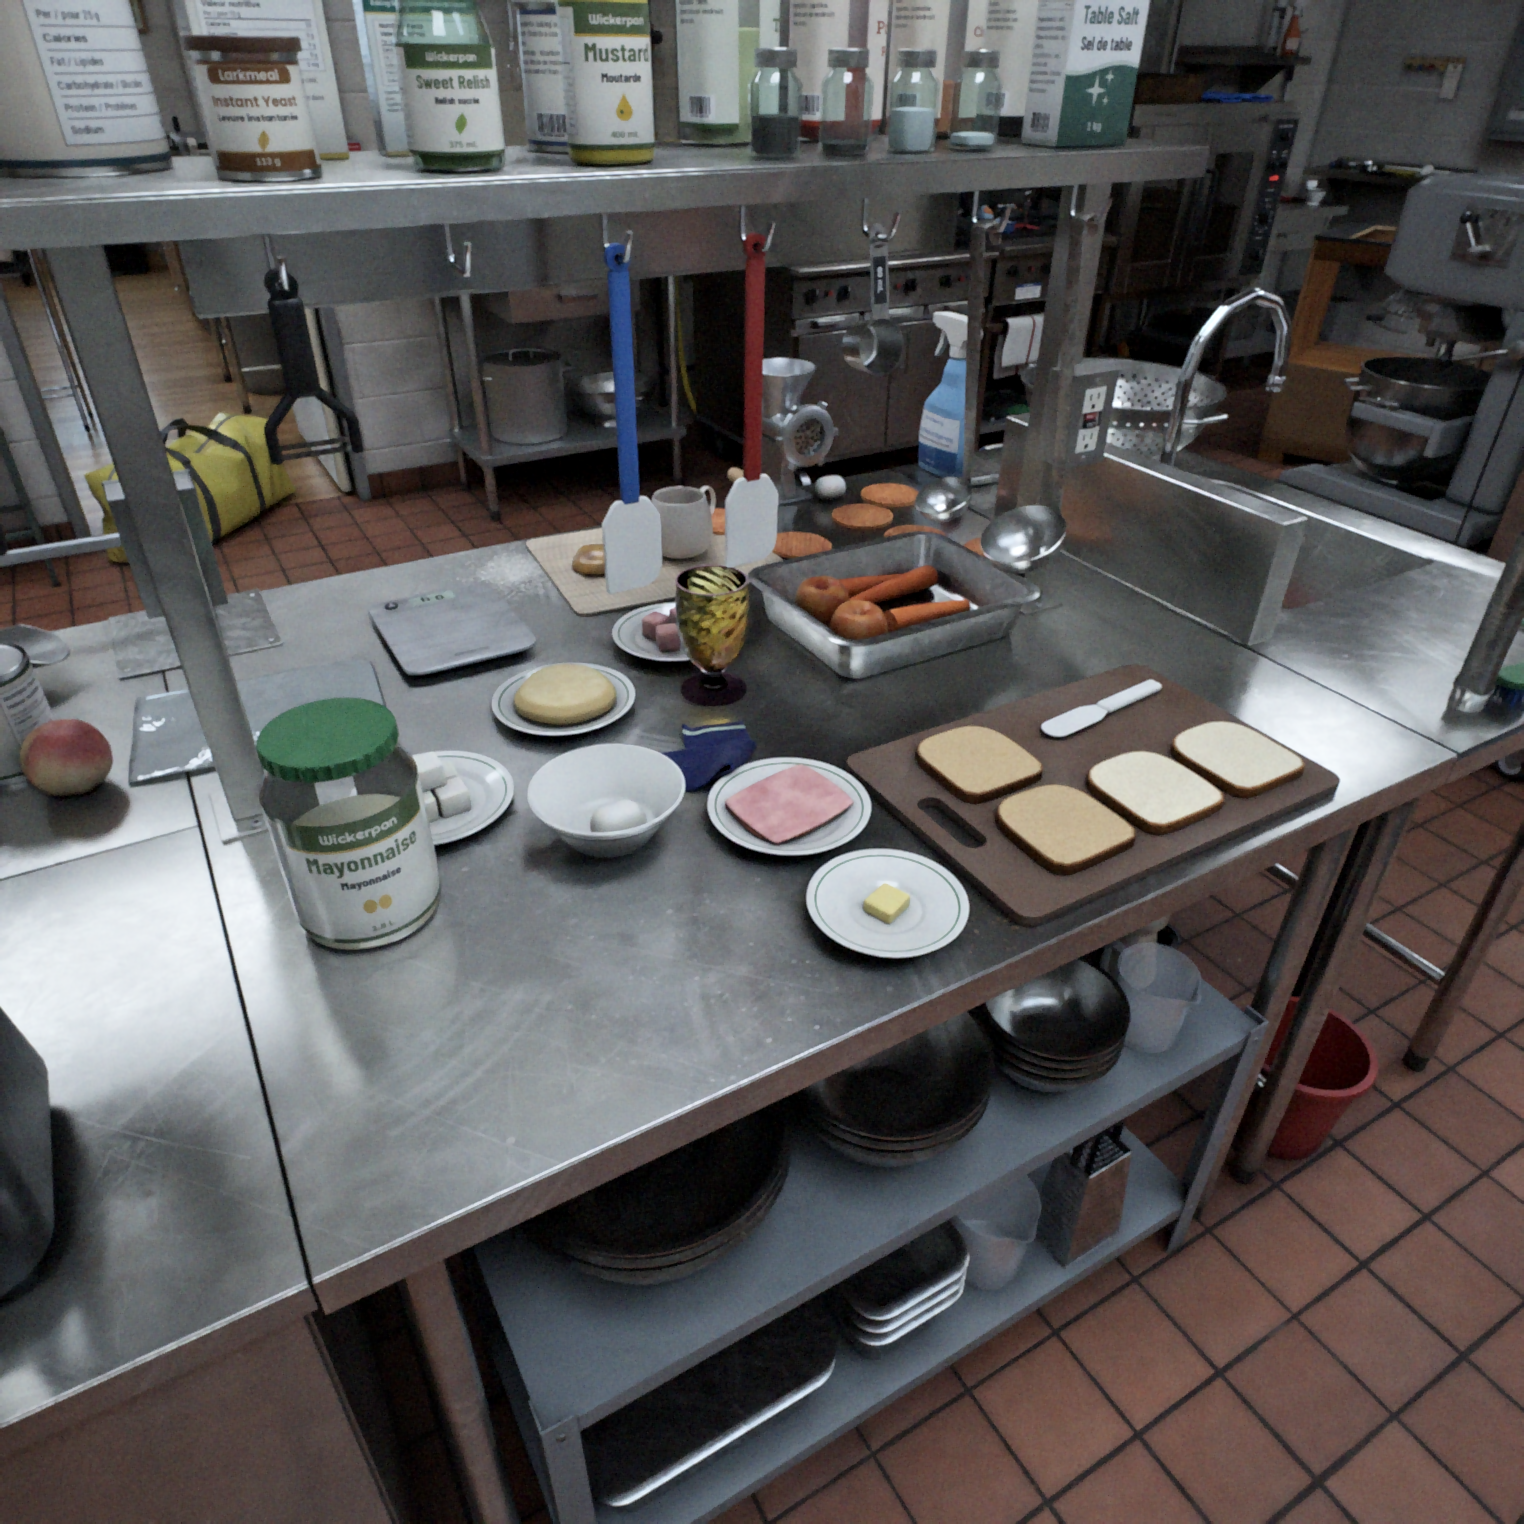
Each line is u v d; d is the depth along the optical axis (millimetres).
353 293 1027
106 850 1039
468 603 1455
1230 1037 1393
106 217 701
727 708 1270
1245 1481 1403
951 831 1077
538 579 1565
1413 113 5511
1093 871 1008
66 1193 730
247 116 734
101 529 4036
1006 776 1114
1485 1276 1641
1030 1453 1428
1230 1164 1800
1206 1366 1525
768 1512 1367
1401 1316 1588
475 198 806
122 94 765
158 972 903
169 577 928
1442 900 2365
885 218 1273
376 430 4217
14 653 1122
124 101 768
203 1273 685
